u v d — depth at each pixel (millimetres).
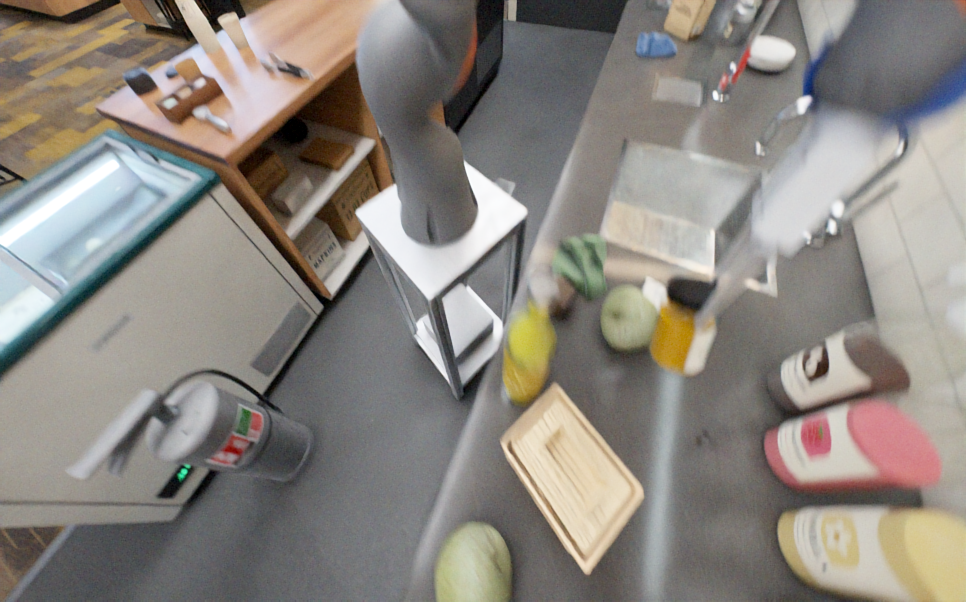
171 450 835
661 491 475
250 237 1180
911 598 301
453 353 1056
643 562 435
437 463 1327
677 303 421
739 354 572
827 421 403
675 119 939
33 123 3077
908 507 446
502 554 406
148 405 781
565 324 625
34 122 3086
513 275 1060
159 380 1029
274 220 1219
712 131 899
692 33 1154
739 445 499
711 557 433
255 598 1144
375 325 1683
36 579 1216
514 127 2509
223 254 1104
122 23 4370
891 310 566
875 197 556
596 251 678
